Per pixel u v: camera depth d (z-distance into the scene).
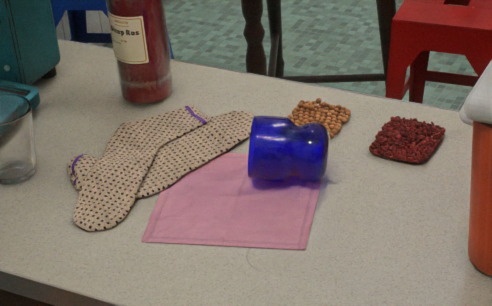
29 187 1.545
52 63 1.788
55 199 1.515
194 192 1.500
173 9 4.095
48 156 1.608
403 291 1.301
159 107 1.699
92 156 1.598
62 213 1.486
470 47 2.819
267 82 1.738
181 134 1.613
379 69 3.601
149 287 1.343
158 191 1.504
